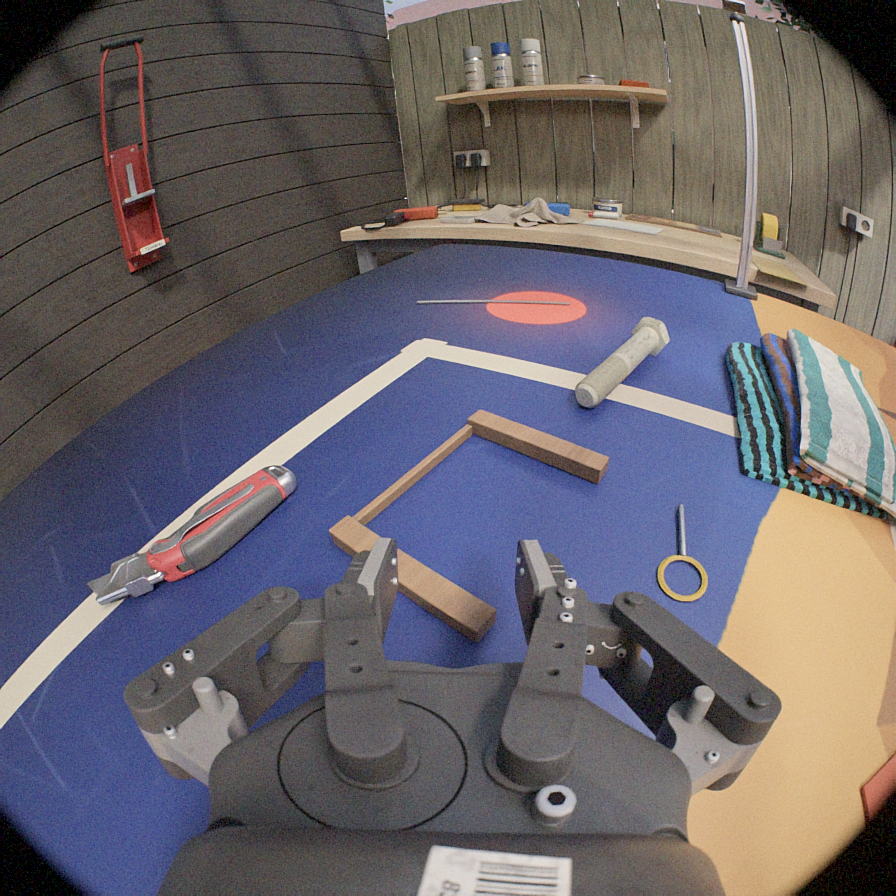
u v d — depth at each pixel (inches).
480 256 29.26
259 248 44.70
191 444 12.94
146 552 8.43
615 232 34.52
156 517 10.17
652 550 7.97
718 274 29.56
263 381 15.98
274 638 3.98
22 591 7.79
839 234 30.02
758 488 8.78
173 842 3.64
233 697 2.89
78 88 16.13
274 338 19.83
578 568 7.92
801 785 3.23
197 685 2.61
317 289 55.04
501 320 18.31
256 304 47.33
